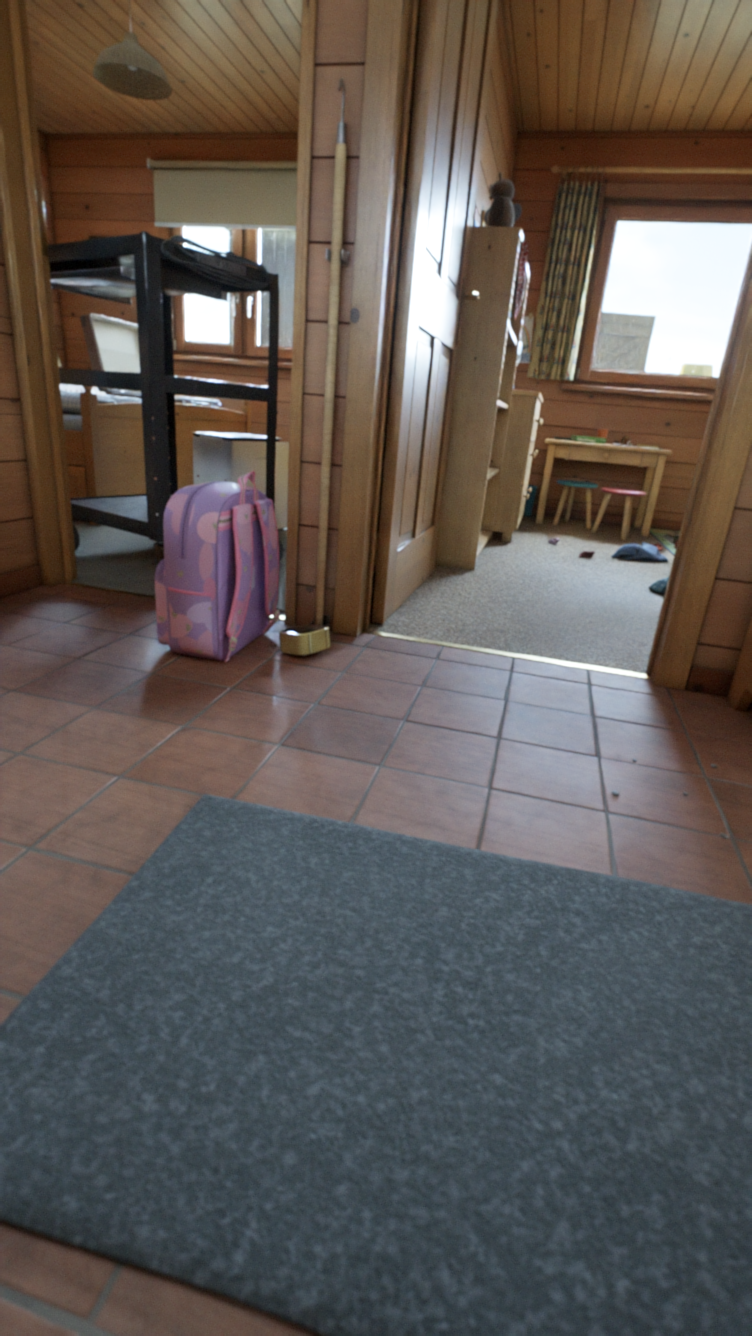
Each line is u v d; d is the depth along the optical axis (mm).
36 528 2019
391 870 903
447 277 2086
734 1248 513
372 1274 478
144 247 1877
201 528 1466
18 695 1342
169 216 4795
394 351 1716
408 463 1970
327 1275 475
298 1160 546
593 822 1079
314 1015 678
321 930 788
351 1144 561
